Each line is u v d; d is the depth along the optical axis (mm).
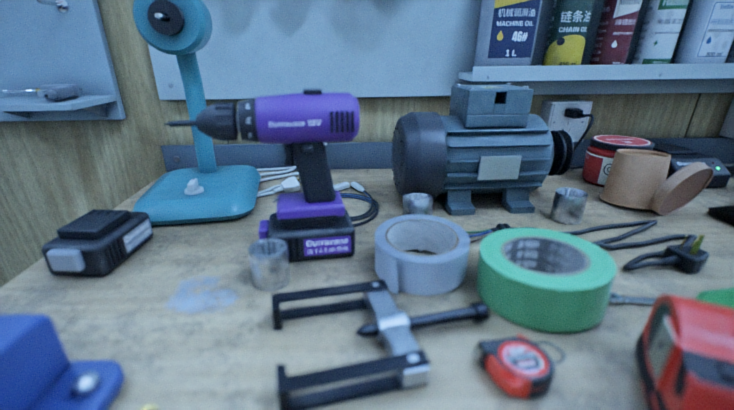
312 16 726
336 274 453
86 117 800
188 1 547
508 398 290
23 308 400
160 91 779
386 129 838
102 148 847
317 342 348
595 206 637
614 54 692
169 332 363
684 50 710
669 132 848
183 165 848
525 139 587
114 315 388
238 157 842
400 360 295
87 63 757
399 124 624
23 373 261
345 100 425
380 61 760
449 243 460
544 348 338
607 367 317
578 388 298
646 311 383
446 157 582
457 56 758
